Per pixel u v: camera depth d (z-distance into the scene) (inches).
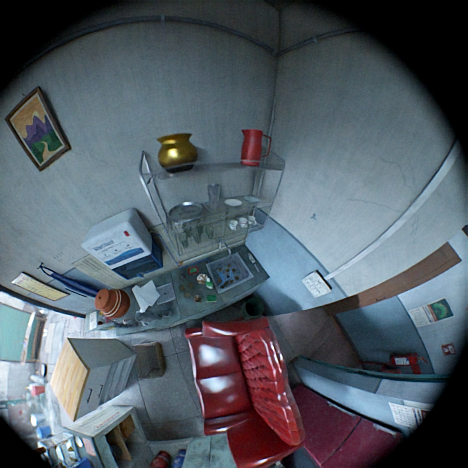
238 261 50.78
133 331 28.72
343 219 12.18
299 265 26.27
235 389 23.97
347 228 11.88
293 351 41.33
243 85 7.94
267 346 20.08
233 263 55.57
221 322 27.20
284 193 23.35
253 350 24.91
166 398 27.56
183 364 41.94
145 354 43.37
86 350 20.82
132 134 10.27
